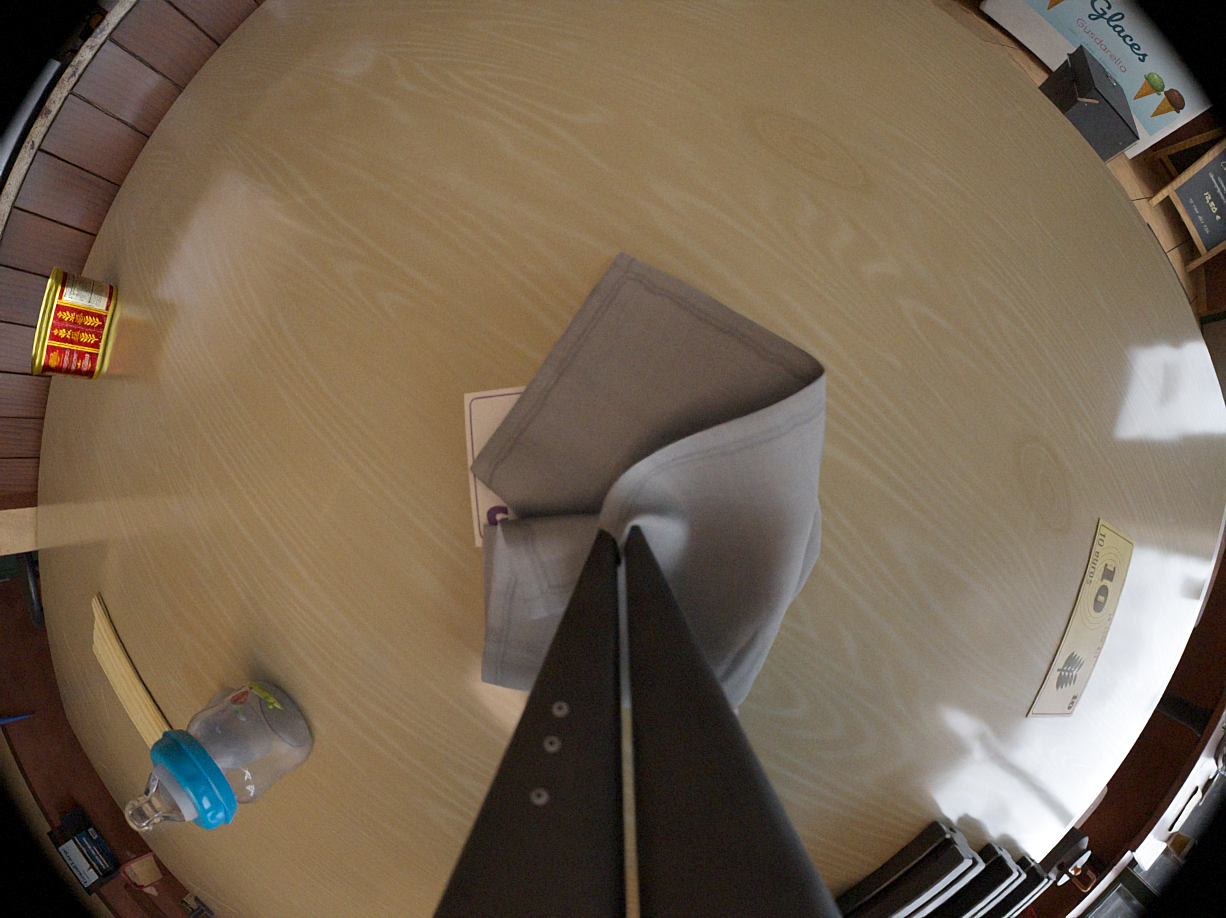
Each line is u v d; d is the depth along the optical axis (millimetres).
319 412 169
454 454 164
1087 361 137
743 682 135
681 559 147
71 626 227
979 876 126
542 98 159
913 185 145
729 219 153
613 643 89
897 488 150
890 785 150
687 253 155
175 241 183
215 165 180
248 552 176
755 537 129
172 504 183
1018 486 144
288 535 172
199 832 208
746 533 131
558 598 128
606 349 156
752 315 154
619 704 78
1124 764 427
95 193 202
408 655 168
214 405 177
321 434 169
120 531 194
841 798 153
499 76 160
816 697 154
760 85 150
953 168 142
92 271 206
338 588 170
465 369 163
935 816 147
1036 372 141
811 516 125
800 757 155
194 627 184
